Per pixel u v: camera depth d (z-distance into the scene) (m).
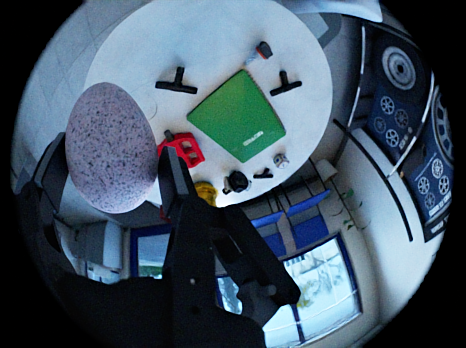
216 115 0.273
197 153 0.323
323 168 1.416
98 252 1.179
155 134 0.281
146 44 0.138
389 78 0.317
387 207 0.709
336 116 1.013
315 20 0.234
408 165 0.349
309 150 0.447
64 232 1.334
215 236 0.063
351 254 1.010
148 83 0.195
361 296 0.565
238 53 0.193
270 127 0.325
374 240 0.853
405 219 0.336
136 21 0.095
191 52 0.176
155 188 0.423
